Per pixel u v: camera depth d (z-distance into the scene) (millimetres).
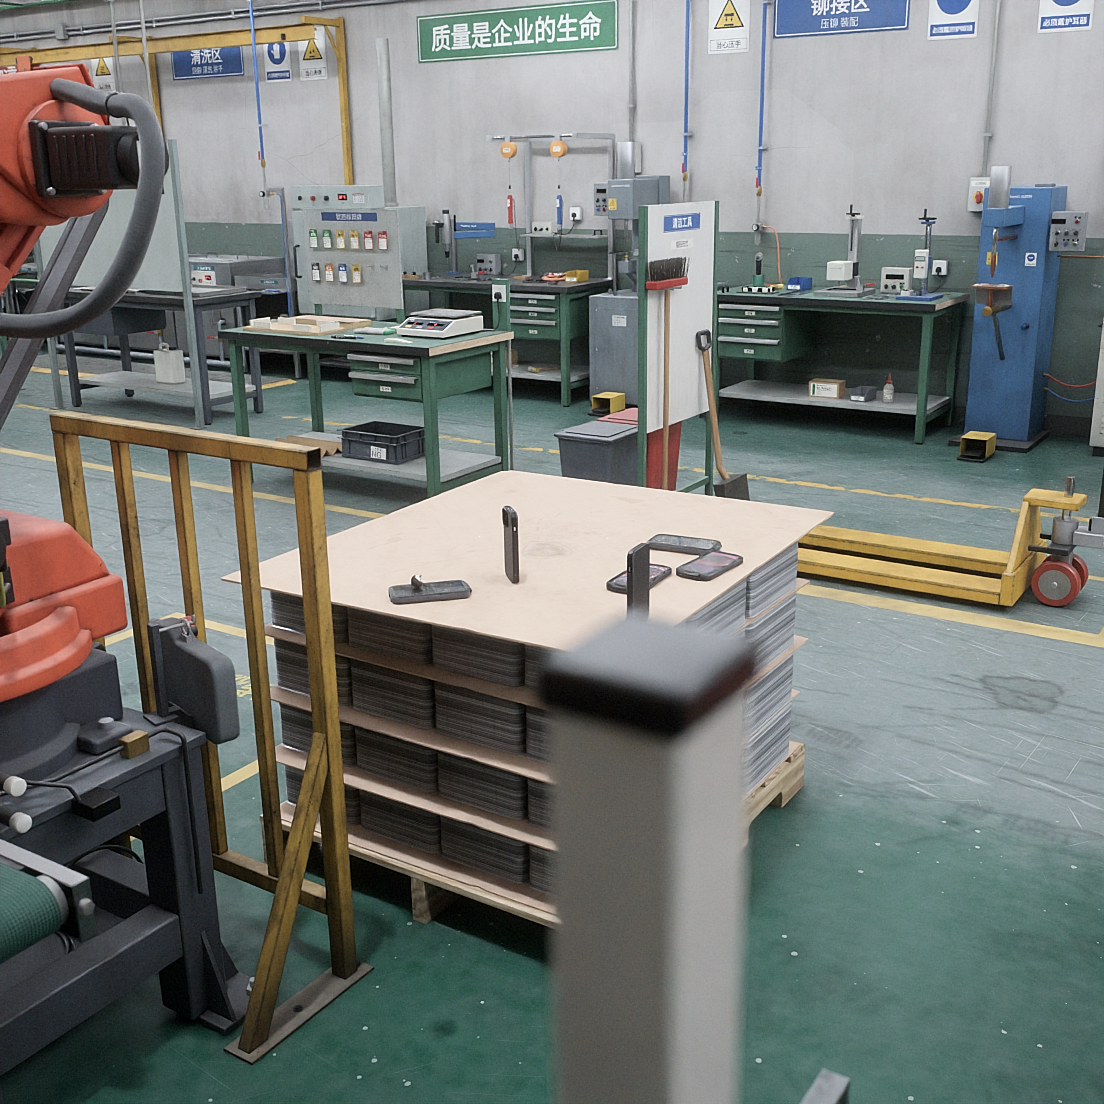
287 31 9874
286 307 11038
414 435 6526
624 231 8585
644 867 261
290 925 2508
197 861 2455
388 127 9723
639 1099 279
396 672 2835
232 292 8594
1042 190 7124
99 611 2380
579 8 8898
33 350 2448
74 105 2161
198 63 11010
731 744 272
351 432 6527
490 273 9726
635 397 8782
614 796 261
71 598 2323
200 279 10585
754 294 8018
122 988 2375
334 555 3034
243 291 8677
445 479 6215
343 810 2590
